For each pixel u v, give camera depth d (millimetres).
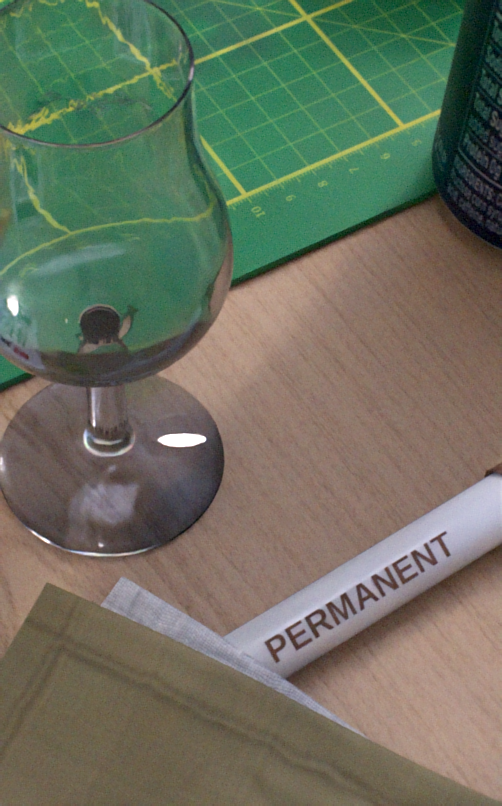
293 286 482
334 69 524
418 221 496
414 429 456
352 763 399
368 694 414
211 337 472
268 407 459
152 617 404
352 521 440
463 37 448
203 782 393
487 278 485
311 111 514
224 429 455
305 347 470
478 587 430
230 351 469
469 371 467
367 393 462
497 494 426
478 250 490
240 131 509
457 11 539
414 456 452
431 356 469
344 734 401
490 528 424
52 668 405
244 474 448
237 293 480
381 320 476
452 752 406
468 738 408
